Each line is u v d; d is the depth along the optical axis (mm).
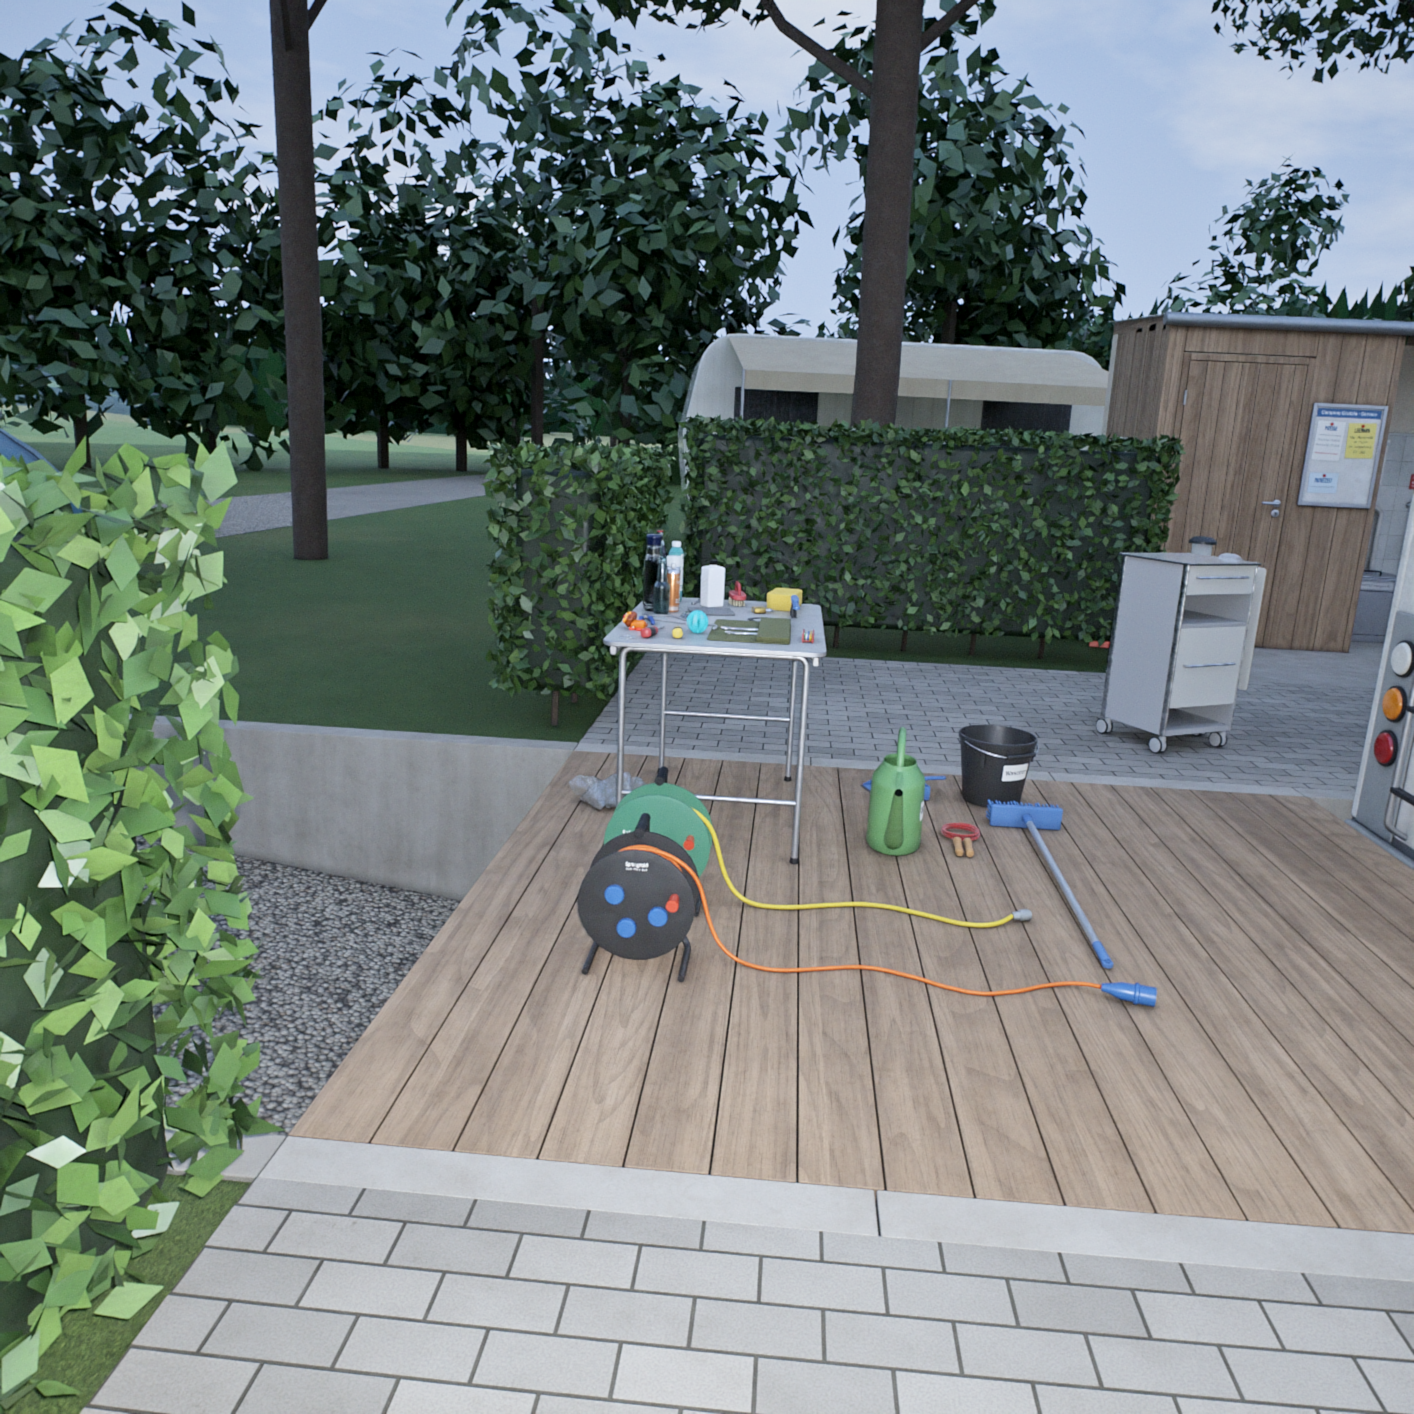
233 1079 1585
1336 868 3552
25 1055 1241
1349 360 7318
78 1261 1274
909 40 7448
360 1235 1750
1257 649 7754
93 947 1245
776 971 2690
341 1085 2150
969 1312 1646
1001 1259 1759
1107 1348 1588
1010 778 3965
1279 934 3031
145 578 1349
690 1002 2531
